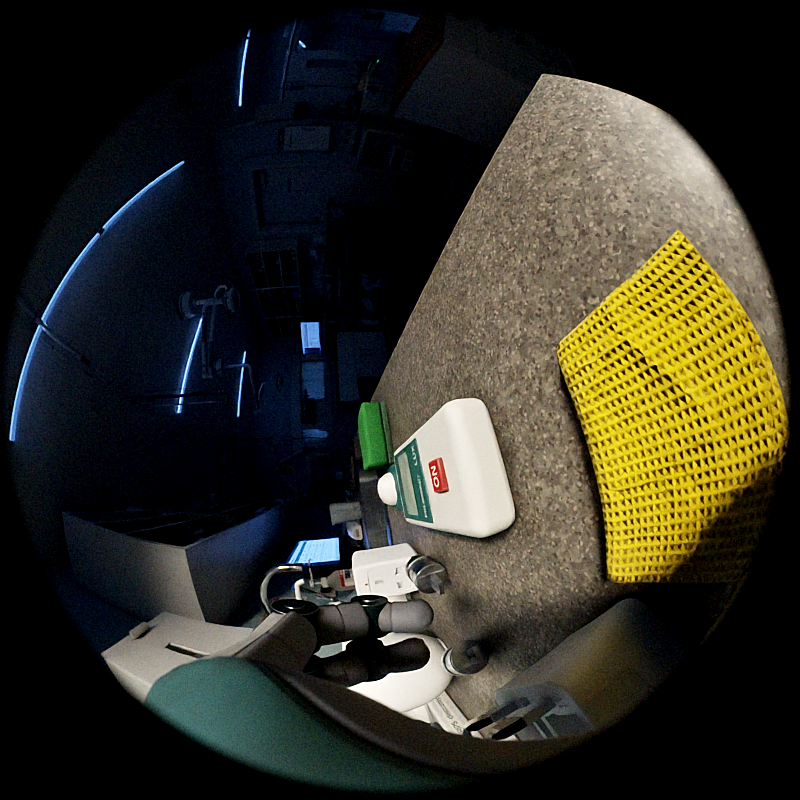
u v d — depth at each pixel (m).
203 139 0.682
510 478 0.094
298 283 3.058
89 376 0.486
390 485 0.207
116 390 0.727
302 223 2.441
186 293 1.388
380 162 1.723
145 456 0.980
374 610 0.058
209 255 1.769
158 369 1.205
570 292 0.058
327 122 1.117
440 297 0.148
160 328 1.184
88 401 0.481
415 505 0.143
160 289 1.086
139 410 0.967
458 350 0.134
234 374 2.926
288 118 0.976
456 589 0.137
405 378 0.231
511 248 0.080
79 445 0.383
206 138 0.708
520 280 0.079
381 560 0.198
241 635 0.252
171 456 1.313
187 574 0.321
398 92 0.393
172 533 0.535
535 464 0.080
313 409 4.063
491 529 0.080
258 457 3.544
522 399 0.087
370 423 0.298
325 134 1.184
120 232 0.448
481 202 0.089
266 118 0.879
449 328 0.141
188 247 1.322
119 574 0.201
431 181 1.689
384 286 3.121
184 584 0.304
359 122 1.163
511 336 0.090
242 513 1.306
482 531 0.080
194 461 1.677
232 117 0.802
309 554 0.892
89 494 0.384
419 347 0.191
